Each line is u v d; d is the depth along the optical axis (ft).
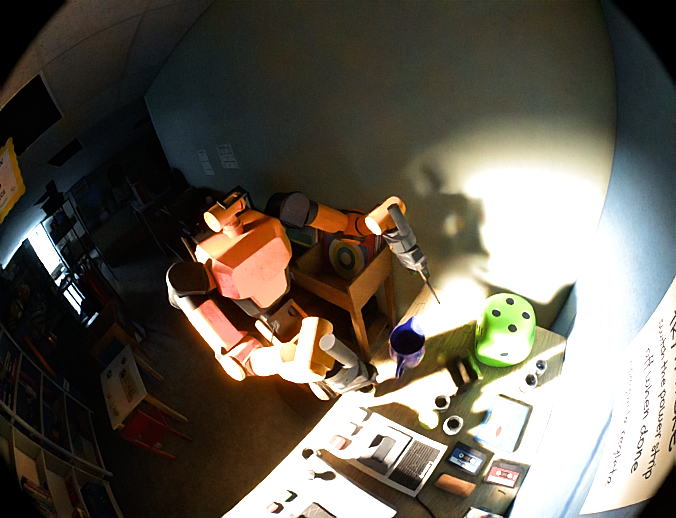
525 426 1.555
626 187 0.972
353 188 3.988
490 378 2.032
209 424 4.810
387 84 2.459
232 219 2.233
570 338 1.887
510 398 1.813
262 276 2.480
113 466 3.492
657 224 0.530
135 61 3.154
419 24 1.657
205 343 6.741
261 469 3.943
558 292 2.586
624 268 0.991
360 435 1.809
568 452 0.836
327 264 4.777
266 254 2.420
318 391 3.266
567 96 1.229
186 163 7.852
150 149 18.860
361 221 3.023
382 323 5.588
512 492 1.140
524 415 1.612
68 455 2.090
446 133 2.473
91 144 7.914
